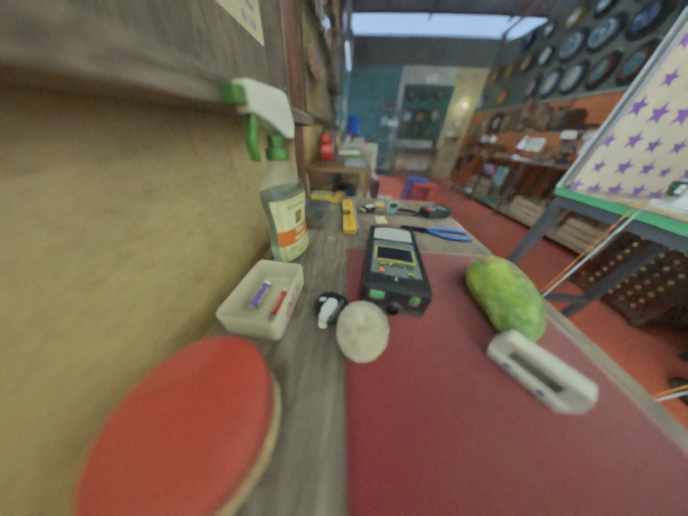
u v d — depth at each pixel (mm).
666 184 619
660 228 433
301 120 426
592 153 582
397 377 174
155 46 108
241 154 333
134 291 177
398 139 4476
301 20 546
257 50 332
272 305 242
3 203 101
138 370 184
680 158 568
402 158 4733
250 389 116
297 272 272
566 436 139
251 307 225
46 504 122
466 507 110
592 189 663
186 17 190
